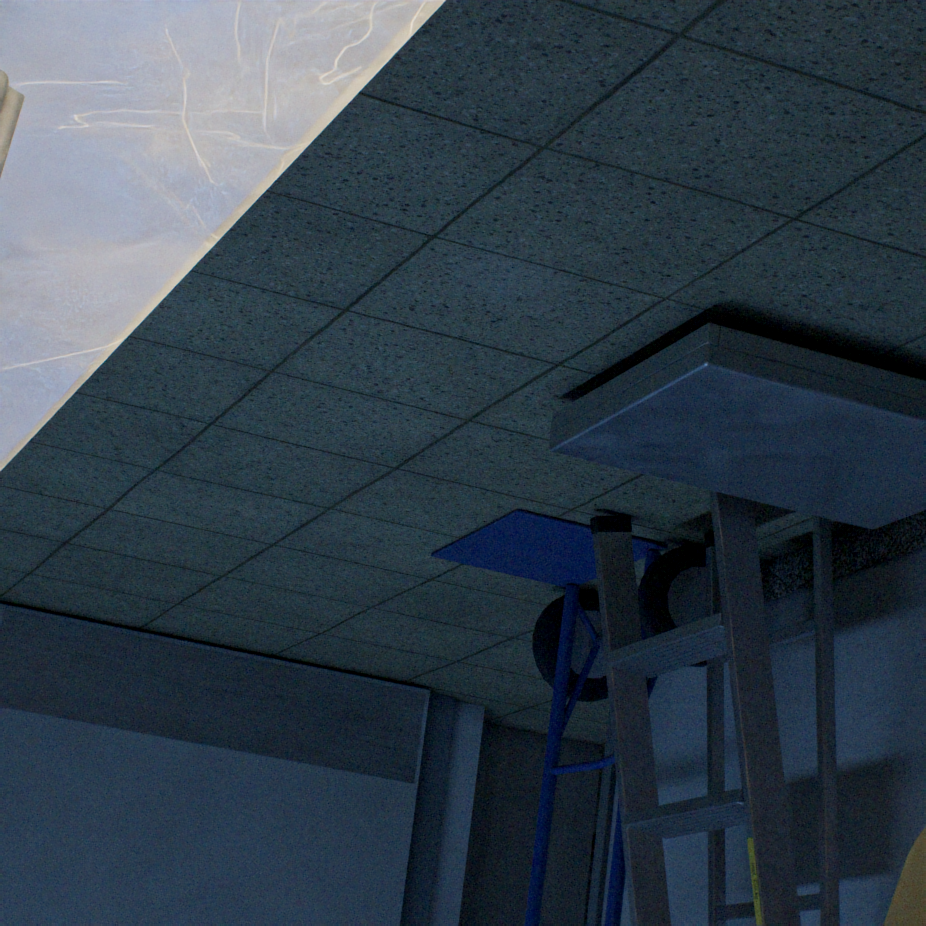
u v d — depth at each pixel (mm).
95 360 505
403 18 341
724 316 2882
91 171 407
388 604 4512
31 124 392
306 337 3131
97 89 376
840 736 3580
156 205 418
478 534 3938
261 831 4967
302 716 5062
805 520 3661
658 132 2416
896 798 3397
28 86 378
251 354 3222
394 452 3575
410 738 5146
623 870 3725
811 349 2909
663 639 3500
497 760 5507
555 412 3226
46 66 370
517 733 5543
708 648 3465
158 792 4902
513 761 5522
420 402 3334
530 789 5522
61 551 4416
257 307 3044
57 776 4828
